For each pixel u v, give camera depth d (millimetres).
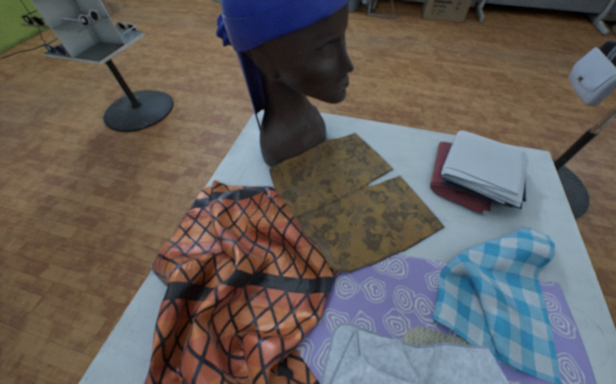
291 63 376
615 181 1567
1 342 1055
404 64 2380
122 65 2374
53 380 983
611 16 2867
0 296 1165
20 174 1594
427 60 2427
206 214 496
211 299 353
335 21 348
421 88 2148
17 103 2030
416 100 2048
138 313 393
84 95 2092
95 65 2375
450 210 503
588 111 1976
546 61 2429
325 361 354
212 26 2876
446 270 420
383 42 2642
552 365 353
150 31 2805
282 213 444
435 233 474
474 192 500
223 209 480
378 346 356
